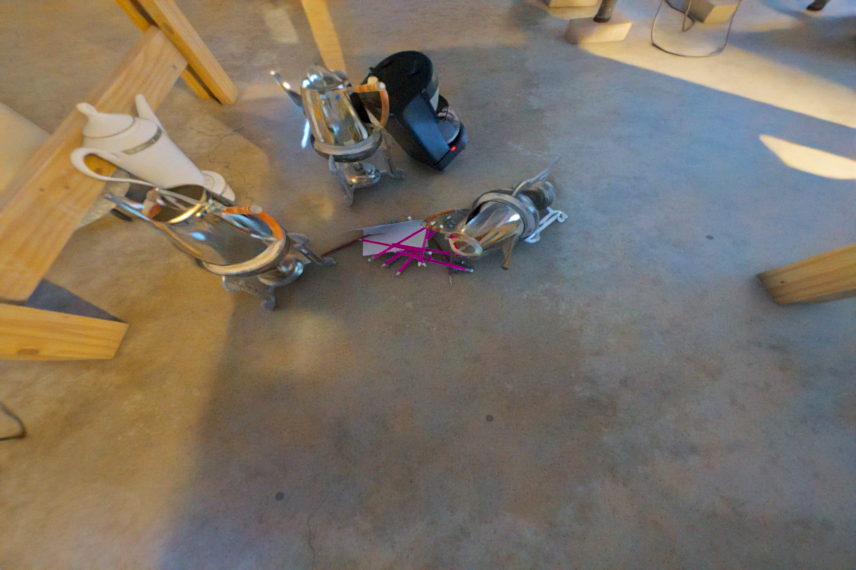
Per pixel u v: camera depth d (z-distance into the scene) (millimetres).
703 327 564
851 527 418
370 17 1257
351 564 412
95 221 734
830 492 438
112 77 646
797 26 1127
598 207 716
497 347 555
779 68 990
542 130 863
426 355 551
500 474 459
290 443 486
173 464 476
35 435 502
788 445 468
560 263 641
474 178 774
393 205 735
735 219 688
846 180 738
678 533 420
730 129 844
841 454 460
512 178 770
